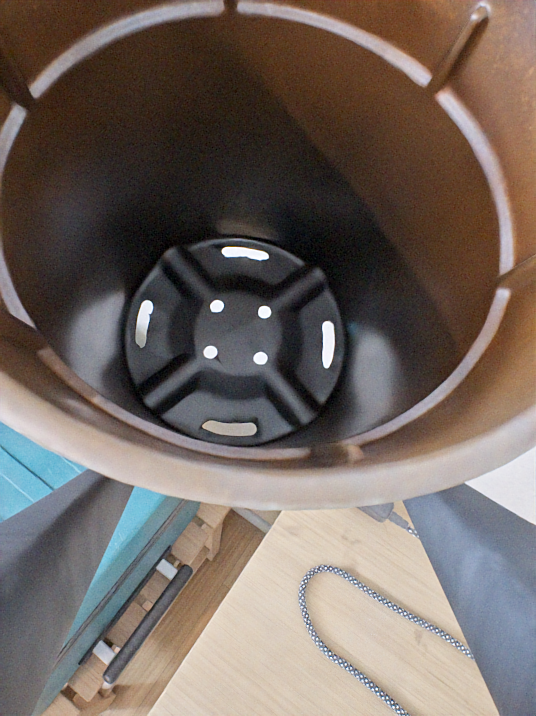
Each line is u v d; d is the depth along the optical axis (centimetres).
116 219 18.8
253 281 24.4
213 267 24.4
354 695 43.6
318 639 45.4
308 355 23.7
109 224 18.5
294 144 19.0
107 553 52.3
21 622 6.3
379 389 16.6
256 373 22.5
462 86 13.8
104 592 56.0
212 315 23.1
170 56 14.9
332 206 20.9
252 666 44.0
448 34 13.2
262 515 116.8
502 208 13.3
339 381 23.3
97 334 18.4
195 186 20.9
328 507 6.4
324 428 17.5
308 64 15.8
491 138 13.6
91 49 13.1
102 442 6.2
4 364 7.0
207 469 6.4
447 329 14.3
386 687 44.3
